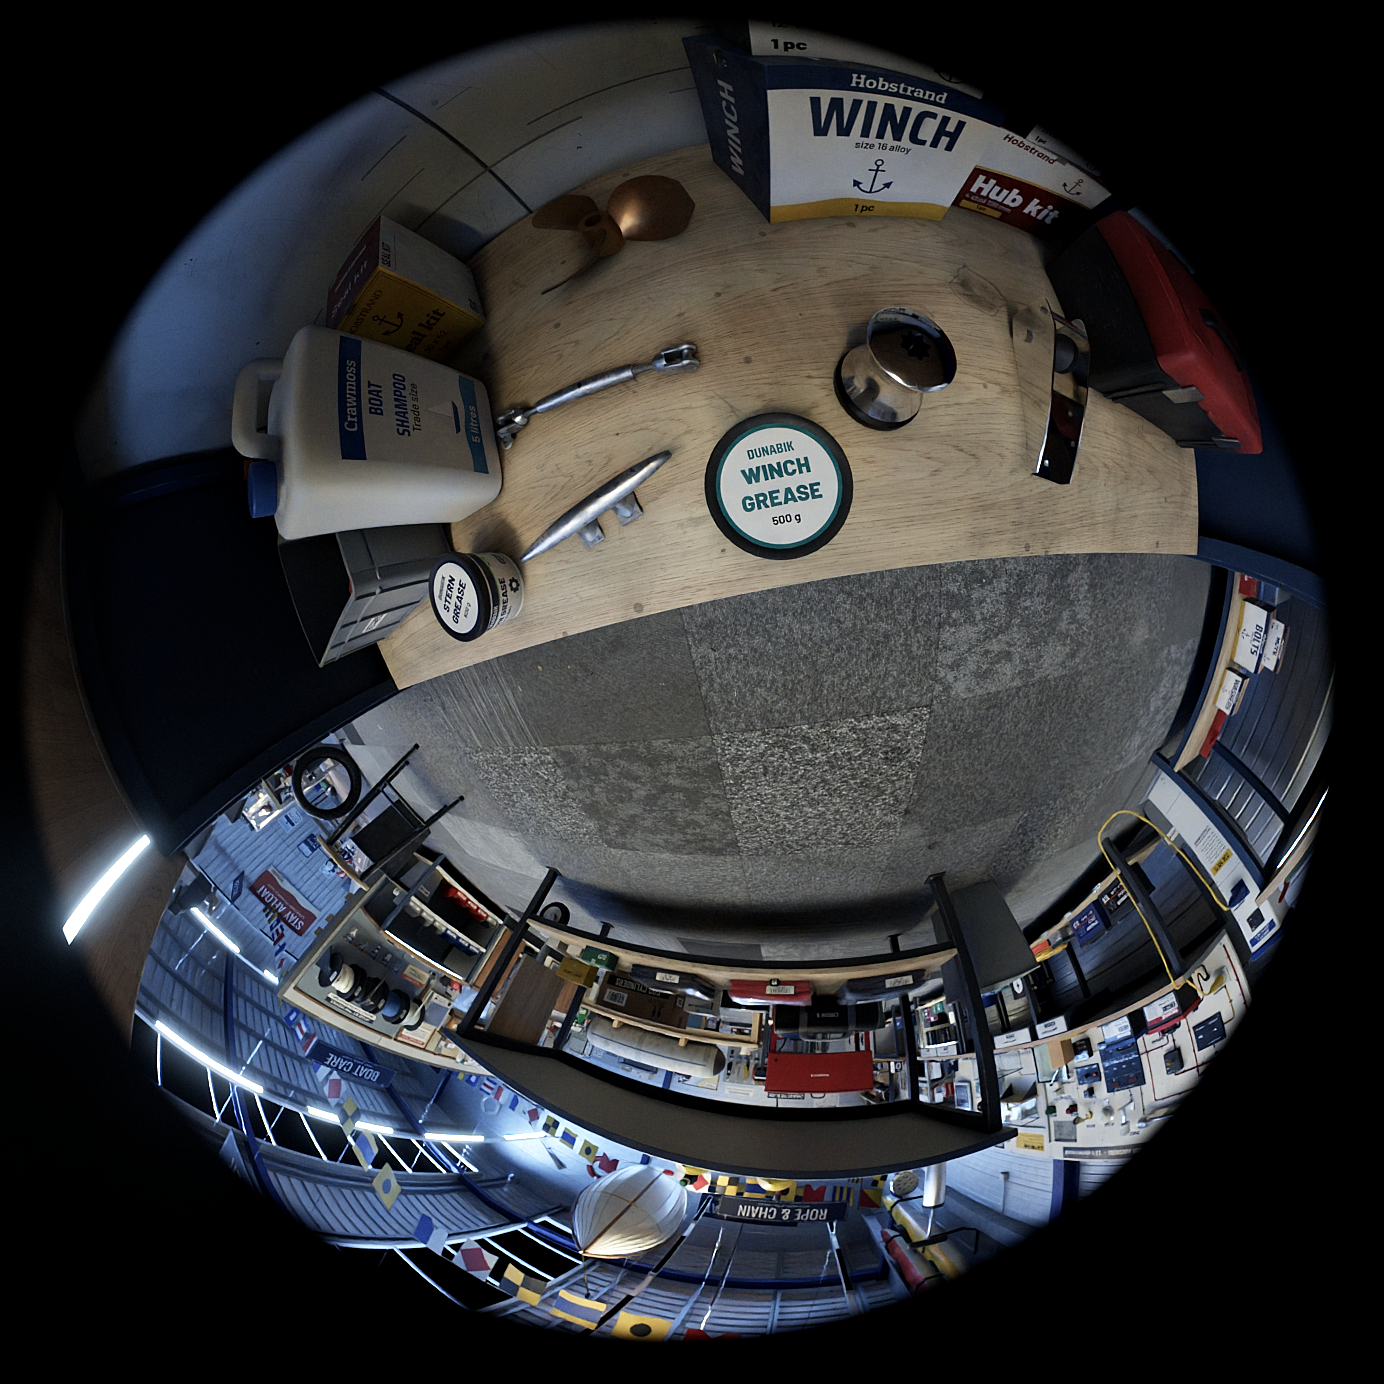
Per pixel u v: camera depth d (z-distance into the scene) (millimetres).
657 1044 1308
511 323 193
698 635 542
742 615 506
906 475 204
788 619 489
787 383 195
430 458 191
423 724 964
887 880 753
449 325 165
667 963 746
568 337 201
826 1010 672
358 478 133
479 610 293
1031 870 604
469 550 351
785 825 715
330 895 4150
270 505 83
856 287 118
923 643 439
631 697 640
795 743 596
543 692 699
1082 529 139
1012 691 412
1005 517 182
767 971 648
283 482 85
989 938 487
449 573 281
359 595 237
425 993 1420
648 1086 600
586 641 604
